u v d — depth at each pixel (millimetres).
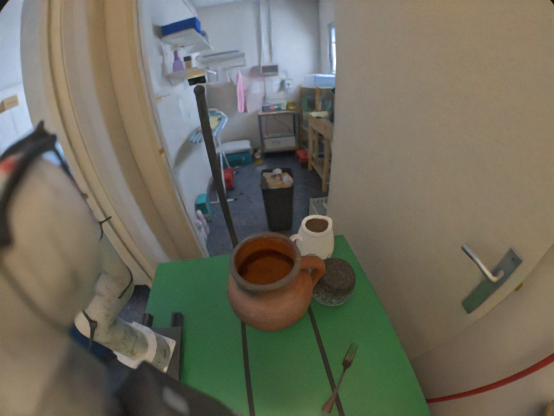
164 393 50
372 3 376
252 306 357
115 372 757
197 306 559
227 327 505
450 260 383
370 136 692
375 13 393
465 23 151
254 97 2940
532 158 137
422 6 223
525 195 165
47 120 420
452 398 295
